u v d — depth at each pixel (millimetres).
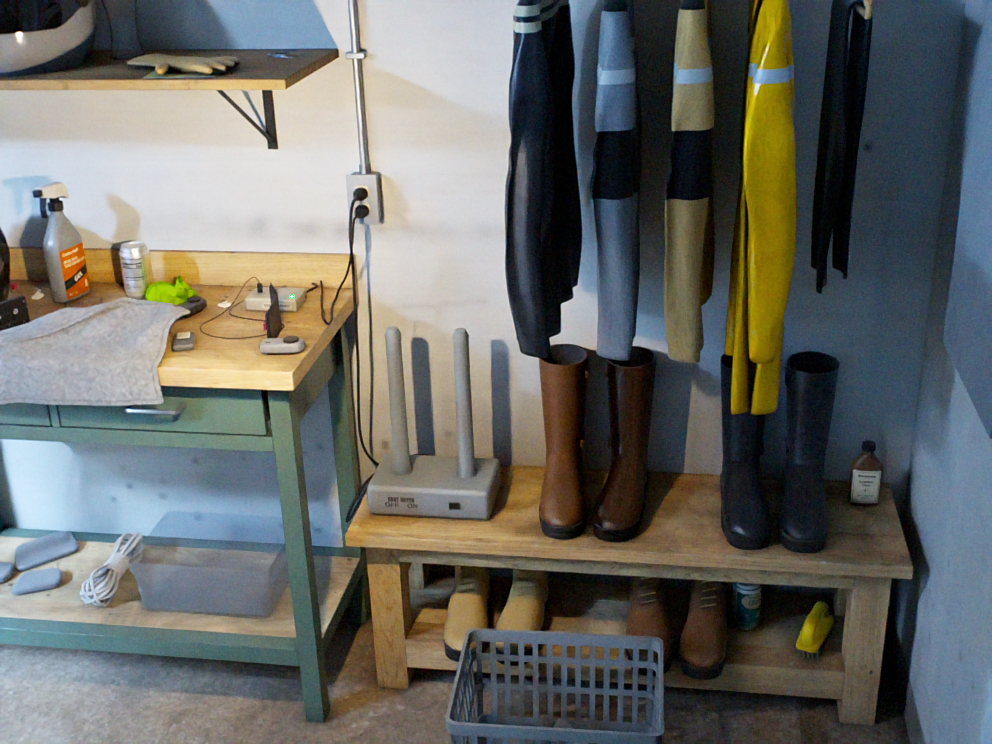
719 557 2523
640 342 2743
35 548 3084
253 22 2585
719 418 2788
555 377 2652
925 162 2484
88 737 2736
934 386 2515
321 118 2647
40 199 2656
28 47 2346
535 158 2065
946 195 2464
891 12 2379
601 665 2638
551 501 2635
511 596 2808
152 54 2442
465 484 2684
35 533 3181
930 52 2397
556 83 2355
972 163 1824
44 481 3161
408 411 2908
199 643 2719
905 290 2599
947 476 2363
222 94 2384
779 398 2745
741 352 2189
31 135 2771
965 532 2199
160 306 2574
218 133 2699
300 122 2659
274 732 2732
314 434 2975
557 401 2676
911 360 2660
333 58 2542
